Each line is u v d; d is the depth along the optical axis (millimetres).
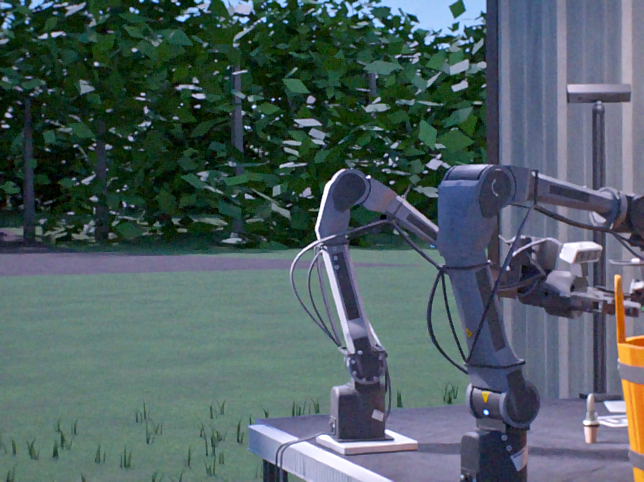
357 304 2452
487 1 4173
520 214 4067
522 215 4051
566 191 2051
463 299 1987
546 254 2462
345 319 2453
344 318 2454
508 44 4104
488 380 2002
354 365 2439
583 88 2967
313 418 2790
